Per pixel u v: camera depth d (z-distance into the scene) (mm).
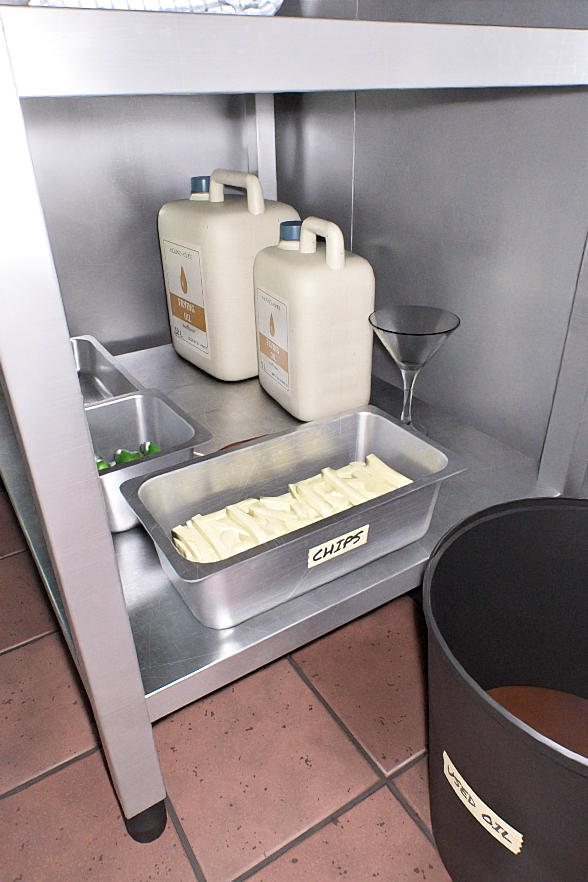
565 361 706
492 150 794
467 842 506
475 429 909
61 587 438
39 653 815
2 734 713
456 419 938
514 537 595
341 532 590
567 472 748
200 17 345
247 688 761
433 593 523
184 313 1091
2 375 359
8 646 826
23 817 629
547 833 415
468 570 584
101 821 624
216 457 661
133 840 608
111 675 485
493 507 575
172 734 708
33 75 314
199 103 1131
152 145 1118
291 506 662
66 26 313
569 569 612
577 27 661
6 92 295
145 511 577
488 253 845
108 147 1080
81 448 391
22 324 342
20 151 308
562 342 785
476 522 570
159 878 578
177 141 1138
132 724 520
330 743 694
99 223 1124
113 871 584
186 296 1063
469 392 950
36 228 326
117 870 584
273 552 549
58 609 607
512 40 465
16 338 343
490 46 457
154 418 809
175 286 1086
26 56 309
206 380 1084
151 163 1130
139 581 640
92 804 639
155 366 1145
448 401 996
